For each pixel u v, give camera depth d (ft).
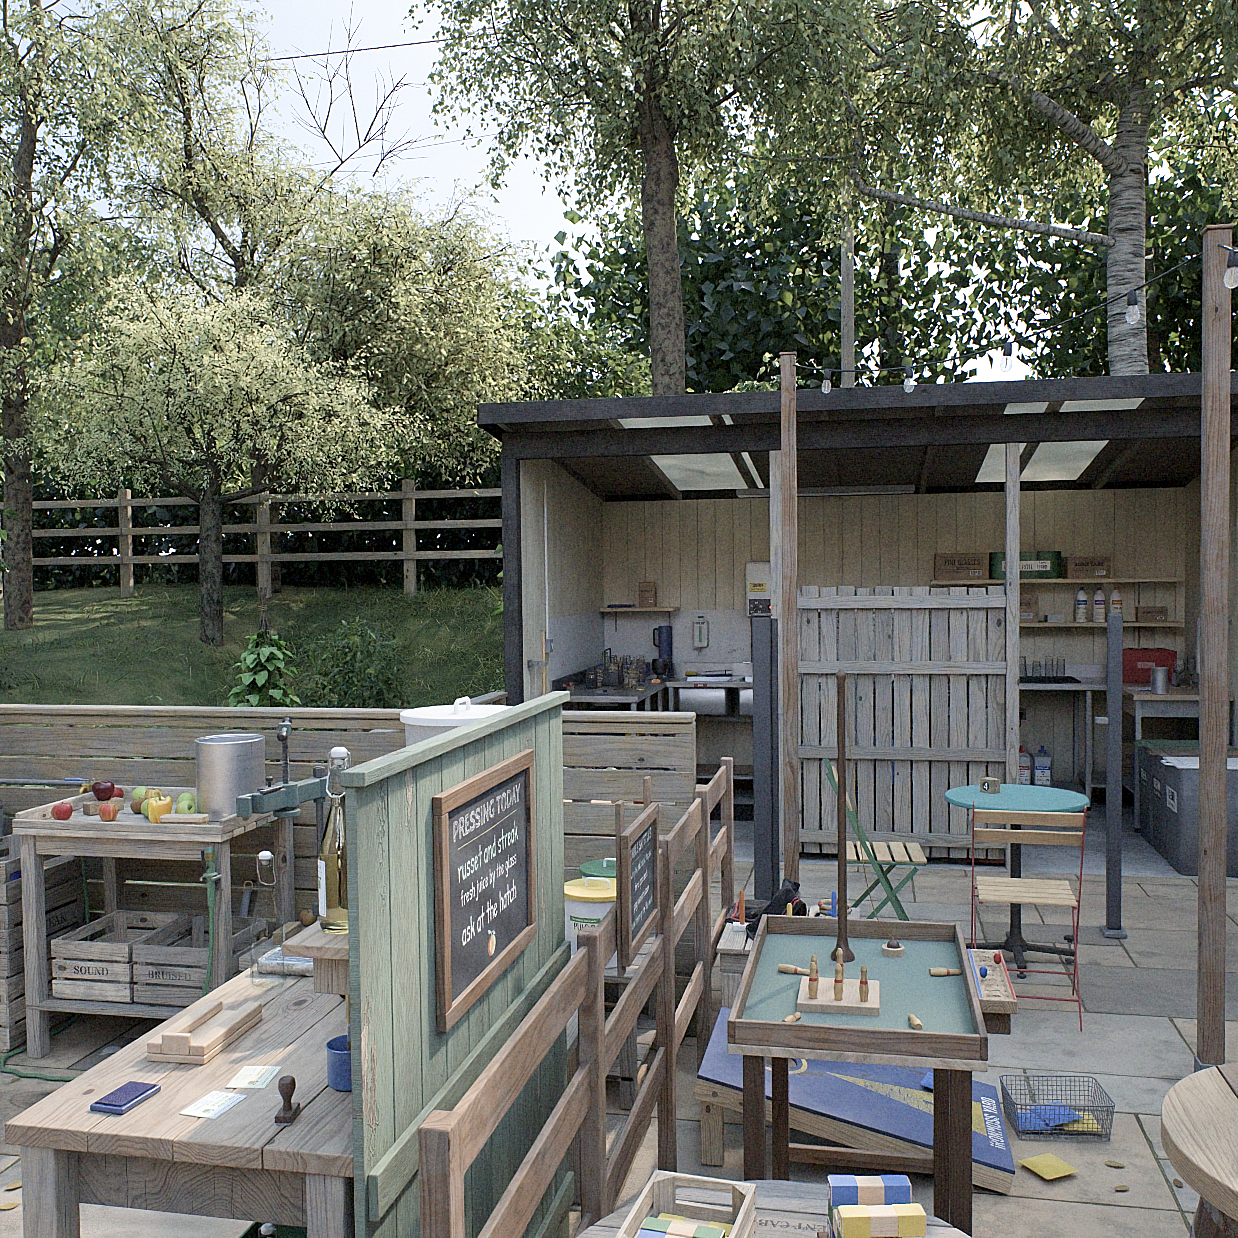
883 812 23.367
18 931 14.691
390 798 6.102
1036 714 30.208
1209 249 12.245
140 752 16.166
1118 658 18.536
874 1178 6.896
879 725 23.311
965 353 70.682
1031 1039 14.612
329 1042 6.635
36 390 42.125
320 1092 6.523
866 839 18.574
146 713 16.076
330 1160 5.817
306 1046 7.146
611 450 23.988
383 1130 6.000
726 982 13.828
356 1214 5.790
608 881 13.164
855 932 10.634
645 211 40.868
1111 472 27.822
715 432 23.546
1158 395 21.124
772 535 23.437
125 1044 14.803
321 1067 6.837
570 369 54.056
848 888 21.644
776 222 70.114
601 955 8.290
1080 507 29.783
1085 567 29.031
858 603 23.187
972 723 22.951
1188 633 29.027
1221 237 12.216
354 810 5.702
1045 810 16.444
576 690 28.138
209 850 13.640
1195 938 18.489
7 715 16.567
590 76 42.564
